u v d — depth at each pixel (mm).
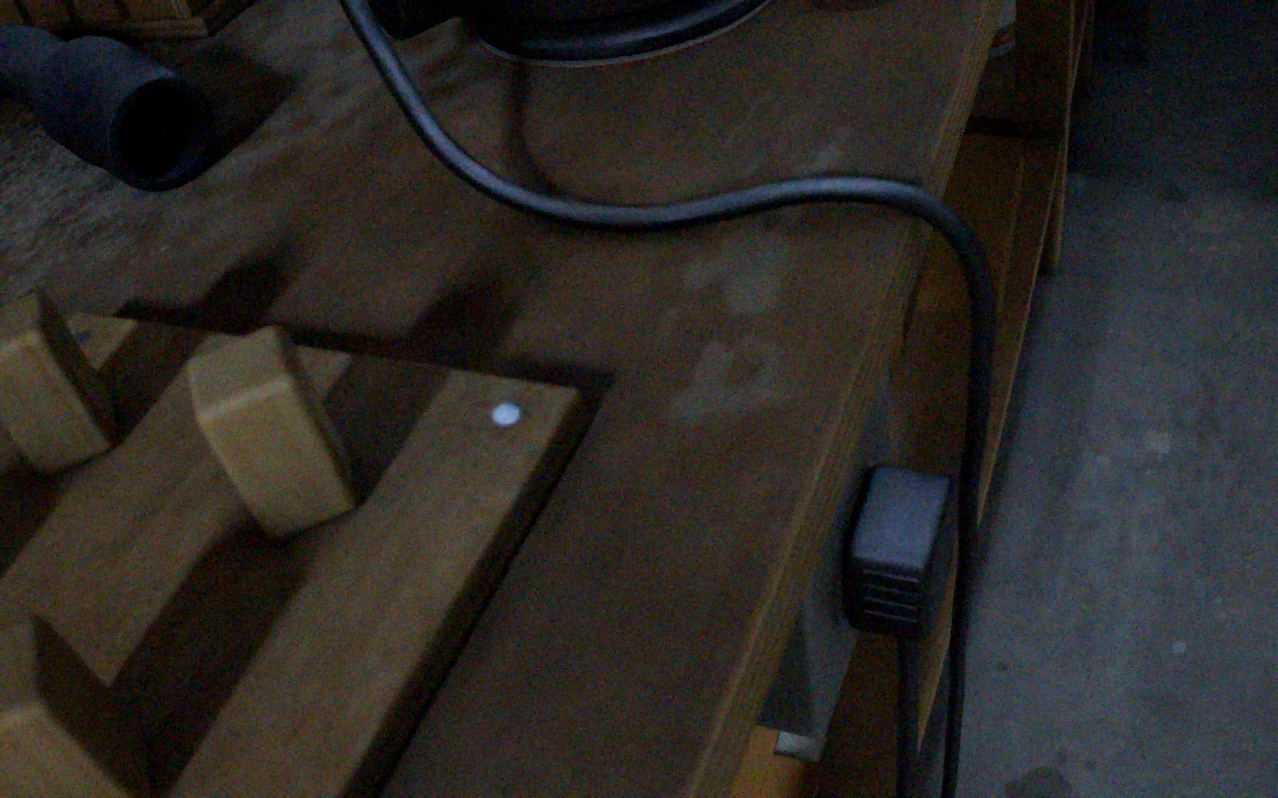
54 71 398
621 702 211
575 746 206
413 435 258
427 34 450
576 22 399
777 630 232
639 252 313
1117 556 1238
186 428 275
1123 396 1410
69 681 181
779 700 311
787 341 276
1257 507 1244
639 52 395
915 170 319
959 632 446
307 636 220
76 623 233
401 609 221
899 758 387
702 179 334
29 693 169
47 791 179
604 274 309
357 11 325
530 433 251
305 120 413
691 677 212
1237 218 1622
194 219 375
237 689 213
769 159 336
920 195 300
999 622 1209
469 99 400
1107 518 1279
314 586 230
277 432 222
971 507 388
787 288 291
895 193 299
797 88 364
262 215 368
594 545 240
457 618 223
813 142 339
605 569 235
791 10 407
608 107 376
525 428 253
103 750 183
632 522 243
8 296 365
